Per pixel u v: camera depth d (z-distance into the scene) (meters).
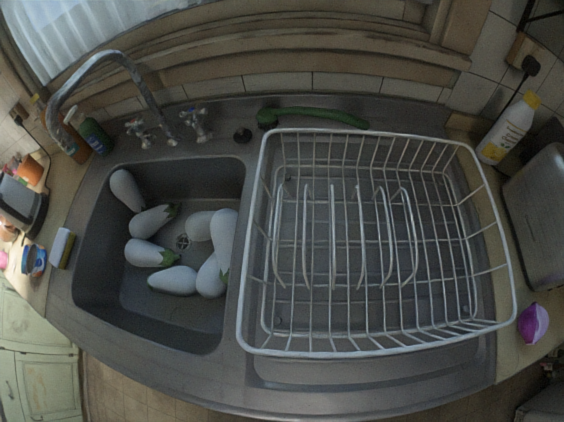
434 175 0.401
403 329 0.274
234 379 0.245
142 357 0.249
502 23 0.194
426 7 0.260
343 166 0.390
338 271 0.324
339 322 0.288
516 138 0.302
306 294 0.310
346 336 0.262
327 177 0.401
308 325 0.288
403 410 0.207
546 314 0.189
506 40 0.220
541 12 0.118
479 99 0.372
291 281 0.320
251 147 0.438
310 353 0.189
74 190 0.419
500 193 0.358
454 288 0.296
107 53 0.202
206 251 0.514
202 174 0.488
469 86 0.351
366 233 0.351
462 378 0.216
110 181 0.421
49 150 0.509
